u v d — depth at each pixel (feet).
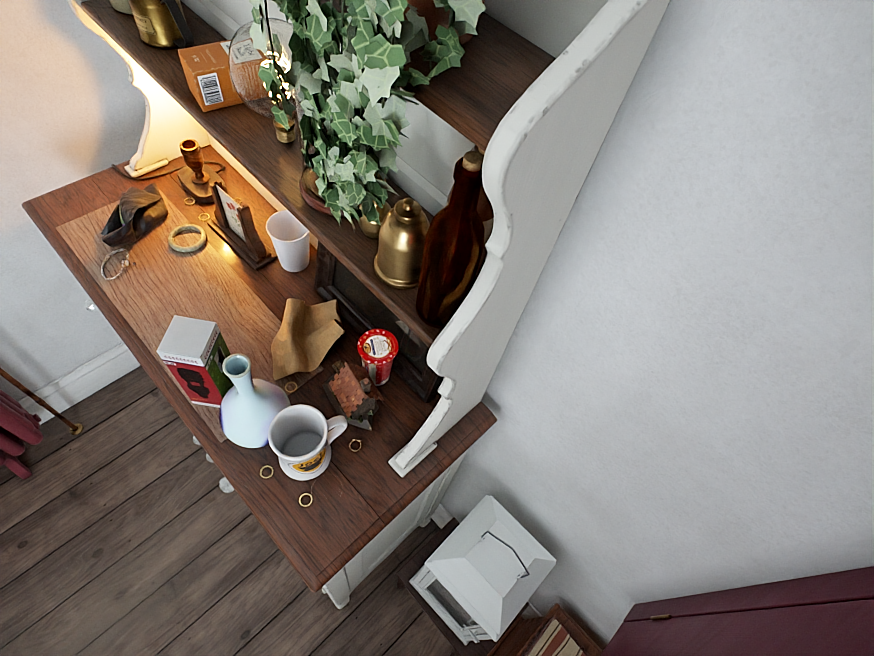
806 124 1.225
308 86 1.386
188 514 5.621
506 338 2.466
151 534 5.469
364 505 2.766
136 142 4.561
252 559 5.470
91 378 6.010
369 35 1.087
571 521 3.400
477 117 1.248
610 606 3.717
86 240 3.430
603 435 2.573
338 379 2.851
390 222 1.870
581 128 1.347
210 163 3.977
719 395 1.883
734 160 1.390
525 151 1.195
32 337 5.142
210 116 2.492
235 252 3.553
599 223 1.846
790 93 1.214
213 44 2.464
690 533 2.495
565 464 3.026
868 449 1.572
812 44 1.134
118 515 5.524
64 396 5.895
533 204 1.476
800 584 2.060
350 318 3.321
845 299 1.380
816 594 1.929
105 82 4.054
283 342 3.059
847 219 1.272
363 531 2.695
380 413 3.060
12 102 3.703
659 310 1.867
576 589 4.022
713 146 1.409
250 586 5.334
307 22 1.234
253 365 3.105
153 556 5.362
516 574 3.343
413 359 3.099
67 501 5.532
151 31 2.643
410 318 2.017
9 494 5.494
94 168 4.449
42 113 3.886
